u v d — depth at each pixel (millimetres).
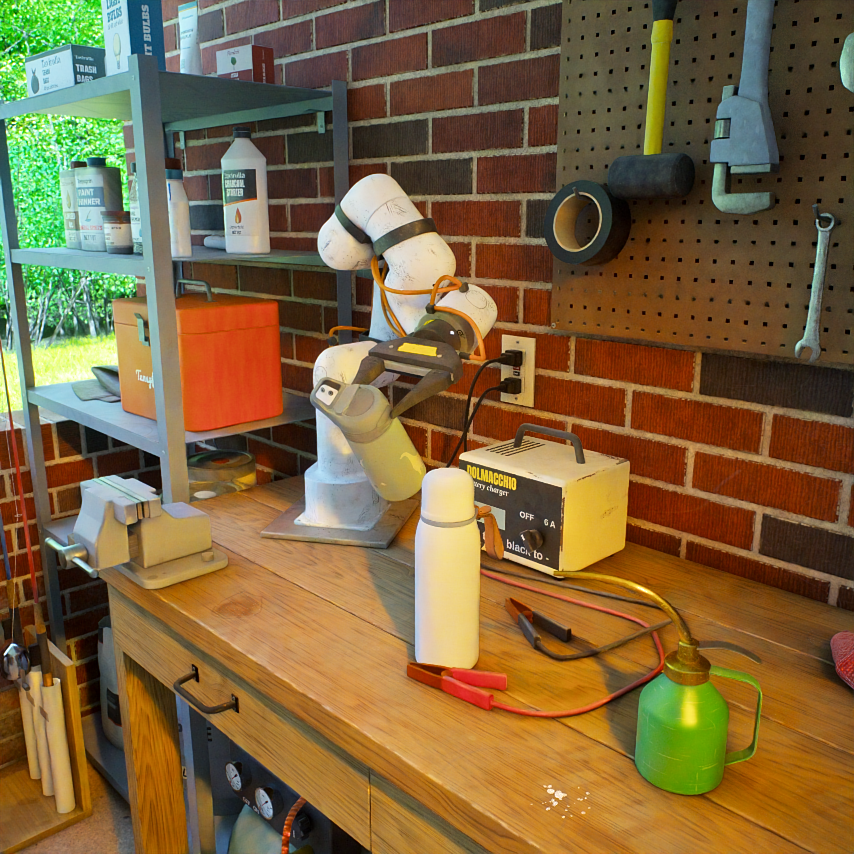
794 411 1094
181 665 1161
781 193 1034
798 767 774
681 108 1107
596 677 926
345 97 1601
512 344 1409
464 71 1387
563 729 832
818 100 985
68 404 1802
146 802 1444
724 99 1012
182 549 1208
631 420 1271
